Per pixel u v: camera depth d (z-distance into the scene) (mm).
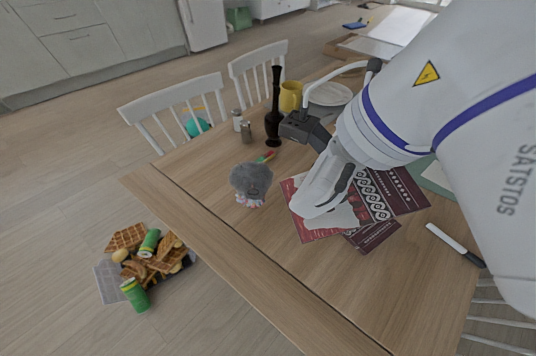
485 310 1042
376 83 174
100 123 1850
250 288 411
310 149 657
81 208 1330
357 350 357
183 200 531
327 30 3473
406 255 459
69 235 1221
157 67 2520
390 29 3586
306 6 3951
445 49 126
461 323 385
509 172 98
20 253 1151
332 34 3364
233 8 3350
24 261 1126
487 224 110
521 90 96
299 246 465
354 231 471
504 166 100
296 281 421
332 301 401
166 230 1255
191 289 1065
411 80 145
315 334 369
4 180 1448
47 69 1882
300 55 2839
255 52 921
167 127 1840
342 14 4048
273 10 3465
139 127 708
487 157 106
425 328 379
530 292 94
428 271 440
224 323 981
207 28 2642
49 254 1152
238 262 441
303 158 632
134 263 1044
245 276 424
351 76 955
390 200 307
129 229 1223
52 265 1118
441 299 408
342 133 213
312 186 232
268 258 448
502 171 101
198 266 1134
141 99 669
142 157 1614
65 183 1446
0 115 1882
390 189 313
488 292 1092
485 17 109
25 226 1247
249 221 500
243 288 411
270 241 471
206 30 2648
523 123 94
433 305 401
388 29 3583
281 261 444
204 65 2584
